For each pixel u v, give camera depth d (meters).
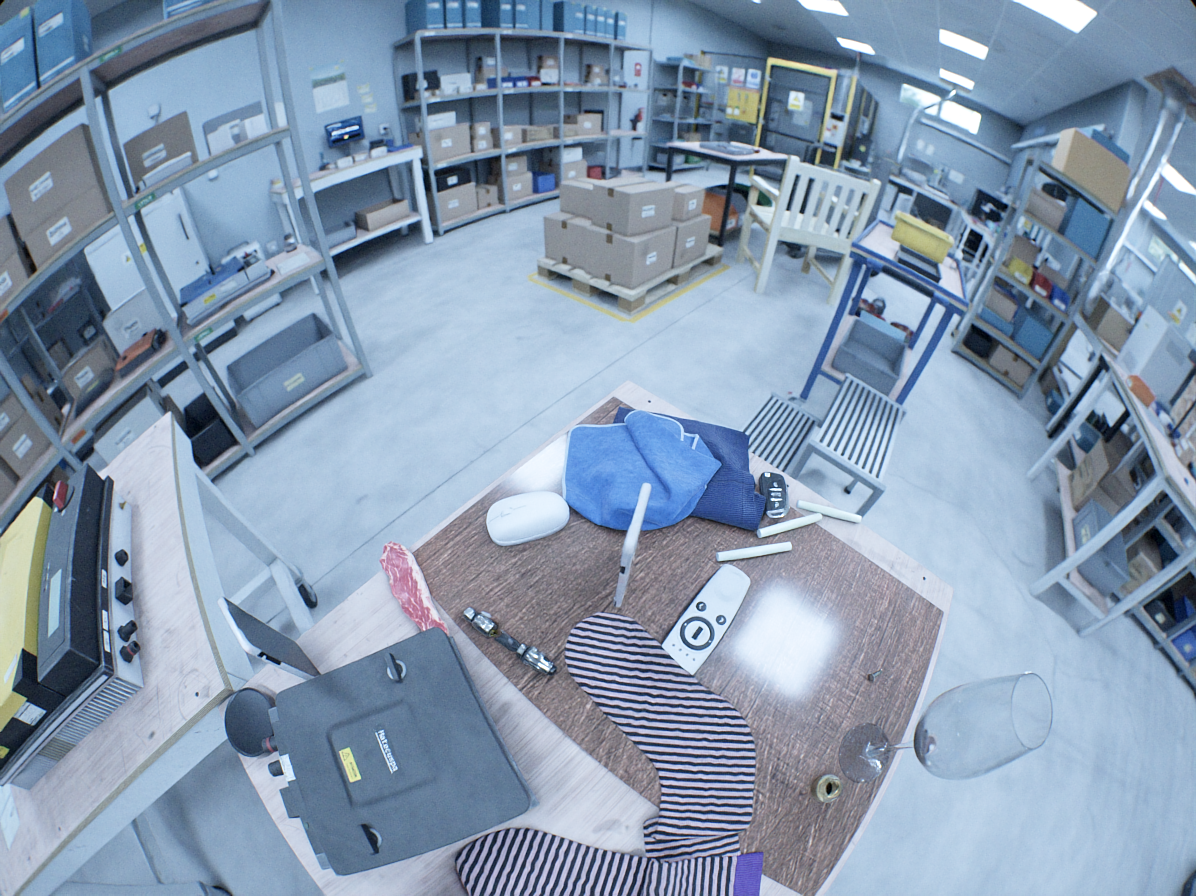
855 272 1.250
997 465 1.646
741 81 4.556
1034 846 0.412
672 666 0.367
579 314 2.330
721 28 4.424
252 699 0.302
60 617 0.173
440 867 0.236
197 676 0.295
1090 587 0.884
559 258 2.488
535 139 3.441
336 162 2.177
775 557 0.469
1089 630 0.872
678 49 4.246
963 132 4.127
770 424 1.430
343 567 1.250
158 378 1.854
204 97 1.281
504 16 2.239
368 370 1.897
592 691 0.364
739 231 3.590
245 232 2.229
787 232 2.275
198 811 0.557
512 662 0.384
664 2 3.467
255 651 0.245
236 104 1.524
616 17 2.920
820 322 2.447
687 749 0.325
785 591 0.439
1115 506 0.941
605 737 0.336
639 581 0.449
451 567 0.452
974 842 0.543
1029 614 1.068
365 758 0.255
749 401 1.868
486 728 0.294
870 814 0.257
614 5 3.126
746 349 2.158
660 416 0.615
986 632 1.059
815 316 2.497
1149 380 0.878
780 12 3.307
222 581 1.139
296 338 1.815
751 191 2.545
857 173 5.004
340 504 1.422
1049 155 2.056
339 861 0.189
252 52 1.323
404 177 3.078
